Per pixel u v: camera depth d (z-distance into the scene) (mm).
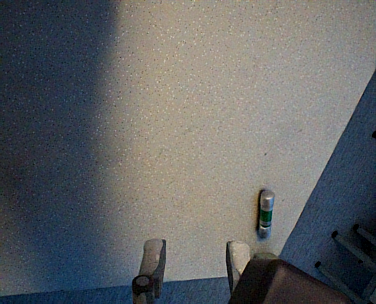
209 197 391
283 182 436
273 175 423
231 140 371
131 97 302
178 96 322
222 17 309
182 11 291
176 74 312
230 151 377
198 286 1912
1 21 238
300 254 2230
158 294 238
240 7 313
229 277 245
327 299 106
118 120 306
